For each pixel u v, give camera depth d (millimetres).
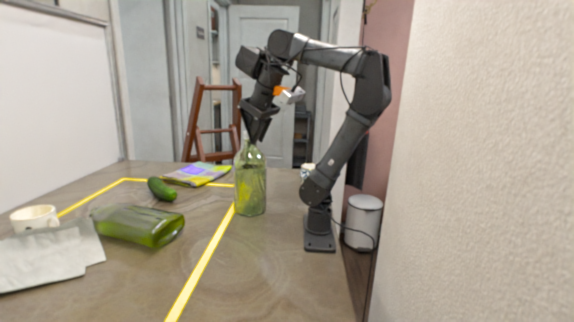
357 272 2053
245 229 790
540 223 221
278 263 652
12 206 859
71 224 690
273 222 833
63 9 974
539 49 231
